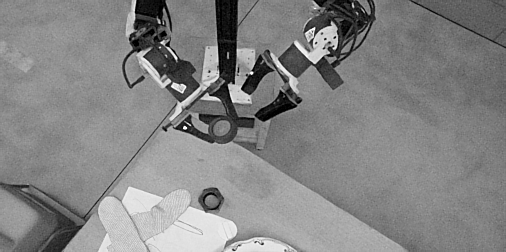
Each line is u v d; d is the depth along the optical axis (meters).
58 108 2.027
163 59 0.789
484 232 1.934
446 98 2.162
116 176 1.927
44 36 2.157
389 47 2.252
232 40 1.313
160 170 1.135
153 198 1.107
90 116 2.022
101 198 1.889
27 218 1.407
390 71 2.201
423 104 2.143
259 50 1.660
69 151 1.957
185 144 1.164
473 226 1.940
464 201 1.979
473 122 2.123
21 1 2.219
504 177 2.031
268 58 0.846
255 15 2.277
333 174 1.987
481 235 1.929
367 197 1.958
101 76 2.098
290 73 0.784
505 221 1.957
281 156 2.004
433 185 1.997
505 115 2.146
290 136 2.043
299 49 0.768
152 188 1.117
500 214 1.967
